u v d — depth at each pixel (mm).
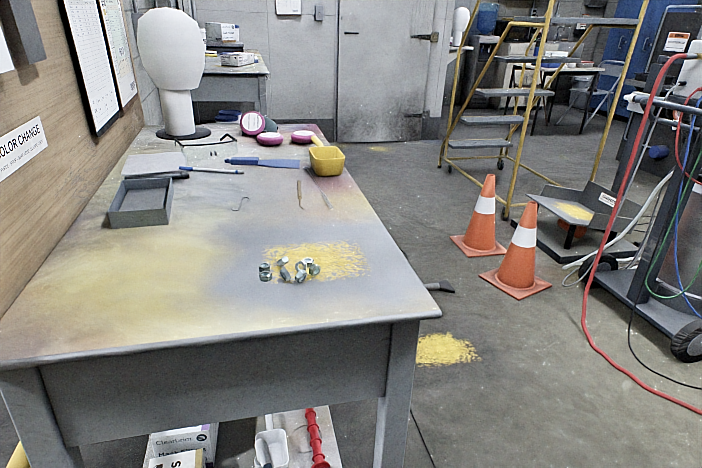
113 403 638
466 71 6787
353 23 4359
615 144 5180
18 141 687
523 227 2294
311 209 978
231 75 2880
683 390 1805
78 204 903
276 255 791
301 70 4492
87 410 633
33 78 758
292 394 706
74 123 918
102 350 567
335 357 692
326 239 854
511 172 4169
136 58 2302
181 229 870
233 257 781
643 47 5801
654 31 5692
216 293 683
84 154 959
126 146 1296
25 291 673
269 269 740
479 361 1898
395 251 821
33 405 602
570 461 1497
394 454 814
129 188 1006
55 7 879
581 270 2389
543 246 2791
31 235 706
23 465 814
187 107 1429
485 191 2645
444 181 3889
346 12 4303
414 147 4821
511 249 2362
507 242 2892
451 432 1575
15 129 682
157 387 642
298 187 1071
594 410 1692
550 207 2803
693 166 1831
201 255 782
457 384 1776
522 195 3650
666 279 2116
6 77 674
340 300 677
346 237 864
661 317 2041
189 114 1443
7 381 579
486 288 2401
